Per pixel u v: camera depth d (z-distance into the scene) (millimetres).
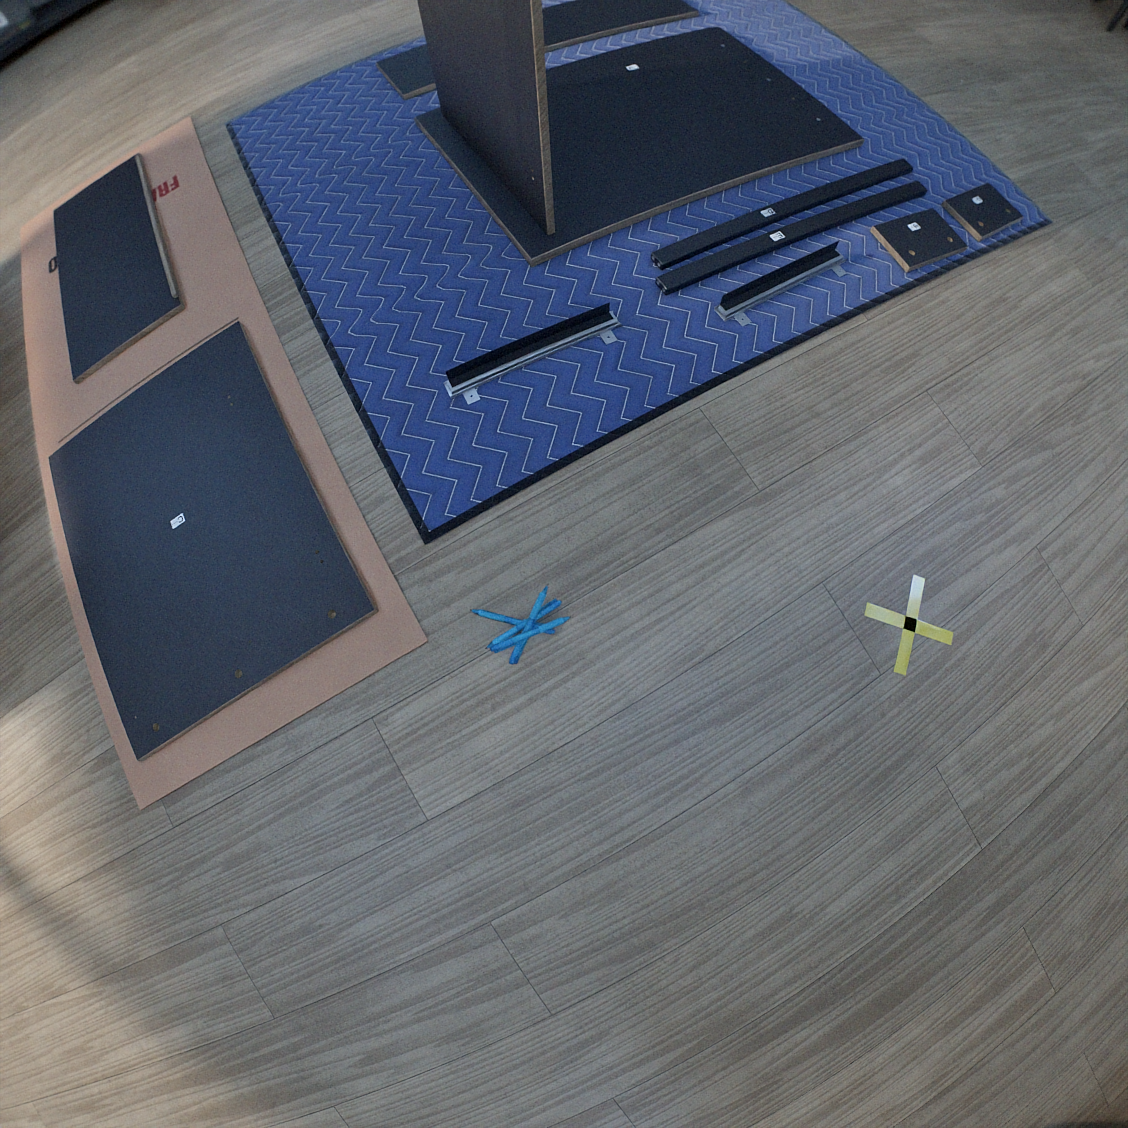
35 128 1436
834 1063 770
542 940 841
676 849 878
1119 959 781
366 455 1050
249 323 1127
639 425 1055
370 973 822
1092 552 995
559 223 1150
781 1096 757
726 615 972
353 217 1201
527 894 861
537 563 997
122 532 991
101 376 1107
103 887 841
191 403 1060
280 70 1400
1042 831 862
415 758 916
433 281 1144
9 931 801
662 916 850
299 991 809
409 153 1255
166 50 1502
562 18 1397
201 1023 782
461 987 818
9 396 1114
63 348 1134
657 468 1039
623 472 1037
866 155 1261
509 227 1149
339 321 1123
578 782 907
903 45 1439
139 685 917
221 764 908
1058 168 1300
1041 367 1105
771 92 1287
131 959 807
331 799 897
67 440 1067
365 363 1096
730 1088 765
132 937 819
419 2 948
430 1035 794
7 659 949
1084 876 833
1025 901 829
